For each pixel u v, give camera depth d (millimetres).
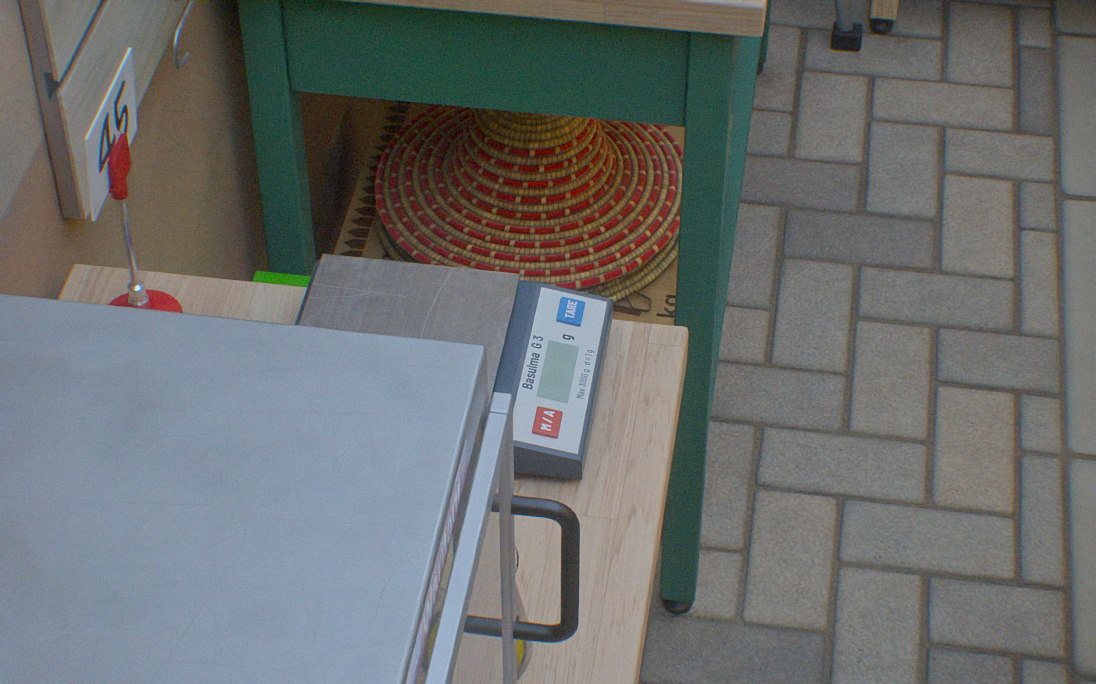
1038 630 2462
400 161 2428
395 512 965
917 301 2855
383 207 2377
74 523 961
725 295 2510
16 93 1522
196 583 936
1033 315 2835
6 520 962
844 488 2618
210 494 973
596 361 1517
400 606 926
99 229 1734
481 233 2321
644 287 2348
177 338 1045
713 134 1998
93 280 1620
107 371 1029
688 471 2310
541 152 2299
